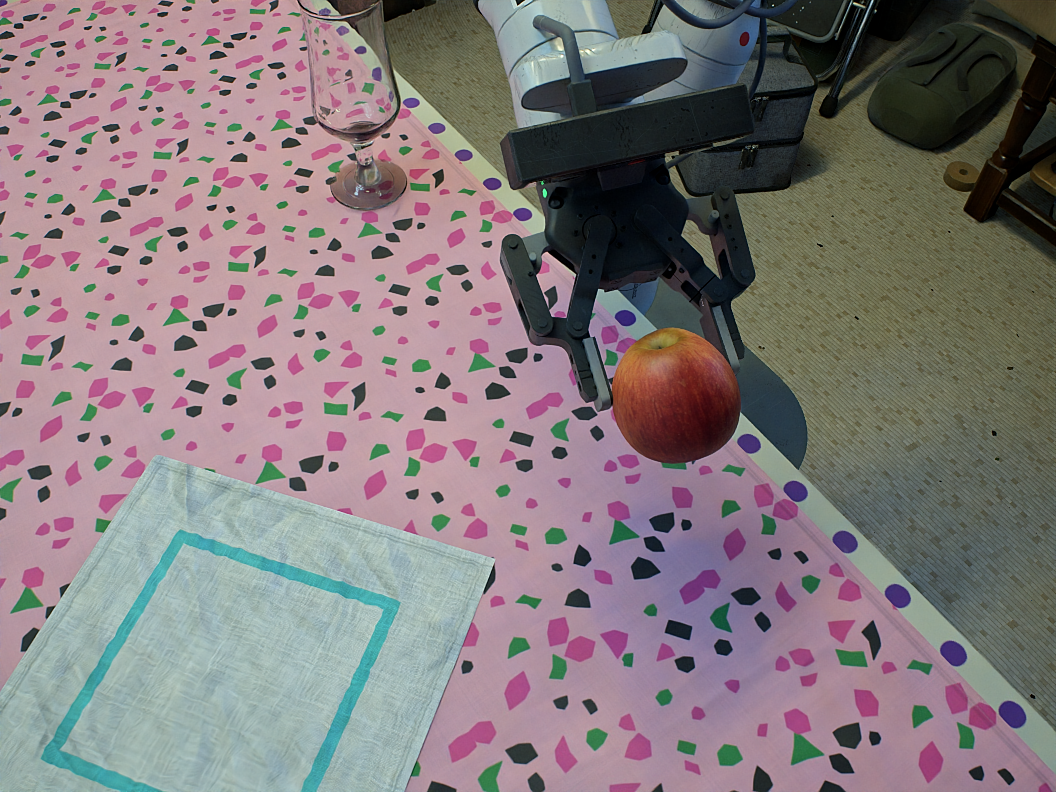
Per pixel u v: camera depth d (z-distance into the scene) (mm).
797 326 1701
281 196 858
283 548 642
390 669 591
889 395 1608
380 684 586
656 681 590
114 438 697
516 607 619
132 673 587
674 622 614
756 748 565
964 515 1467
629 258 518
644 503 667
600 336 760
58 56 994
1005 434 1561
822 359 1655
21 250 815
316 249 817
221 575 629
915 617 617
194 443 695
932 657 599
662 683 589
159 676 586
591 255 510
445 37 2236
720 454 693
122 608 614
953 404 1598
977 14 2279
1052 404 1599
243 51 997
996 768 556
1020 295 1753
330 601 619
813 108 2091
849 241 1835
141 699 576
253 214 843
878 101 1995
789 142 1825
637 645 604
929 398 1605
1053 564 1415
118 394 721
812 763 559
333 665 593
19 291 786
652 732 570
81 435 698
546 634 608
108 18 1038
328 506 664
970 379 1631
